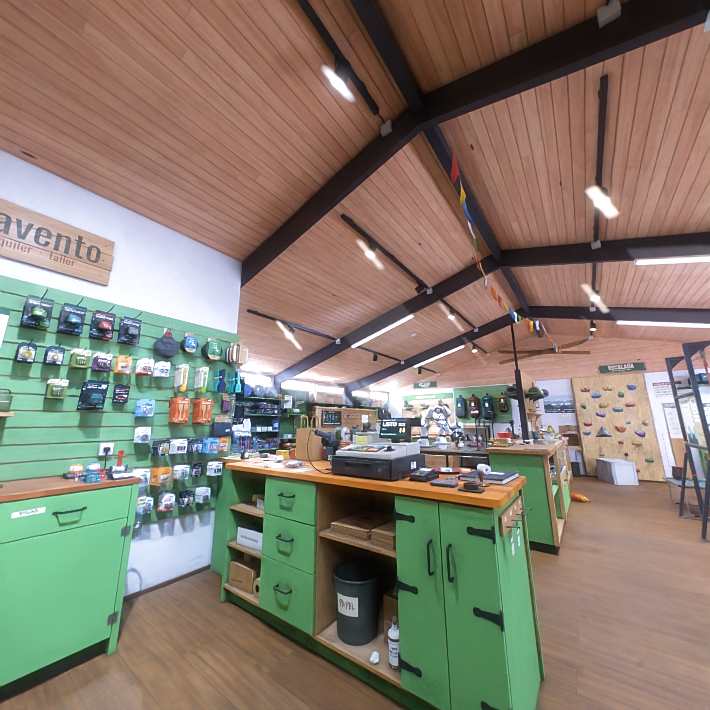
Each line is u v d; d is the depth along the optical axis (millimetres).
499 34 1688
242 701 1330
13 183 1934
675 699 1331
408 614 1290
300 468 1997
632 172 2406
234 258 3163
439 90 2039
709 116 1889
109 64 1668
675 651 1606
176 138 2059
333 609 1688
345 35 1768
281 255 3271
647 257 3130
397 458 1592
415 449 1787
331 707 1298
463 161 2645
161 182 2299
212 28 1627
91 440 2052
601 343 7005
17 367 1827
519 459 3046
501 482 1428
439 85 2034
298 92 1968
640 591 2171
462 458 8412
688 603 2028
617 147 2219
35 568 1441
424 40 1791
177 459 2459
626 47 1451
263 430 5695
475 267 4209
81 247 2145
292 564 1721
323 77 1924
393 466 1537
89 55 1621
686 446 3913
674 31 1361
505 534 1278
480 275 4147
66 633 1494
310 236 3113
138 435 2192
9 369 1801
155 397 2392
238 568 2063
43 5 1443
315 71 1888
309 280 3769
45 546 1476
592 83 1836
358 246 3403
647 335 6279
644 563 2599
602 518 3813
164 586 2279
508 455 3110
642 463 6208
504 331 7099
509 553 1288
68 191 2148
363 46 1829
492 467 3180
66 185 2144
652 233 3081
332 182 2555
